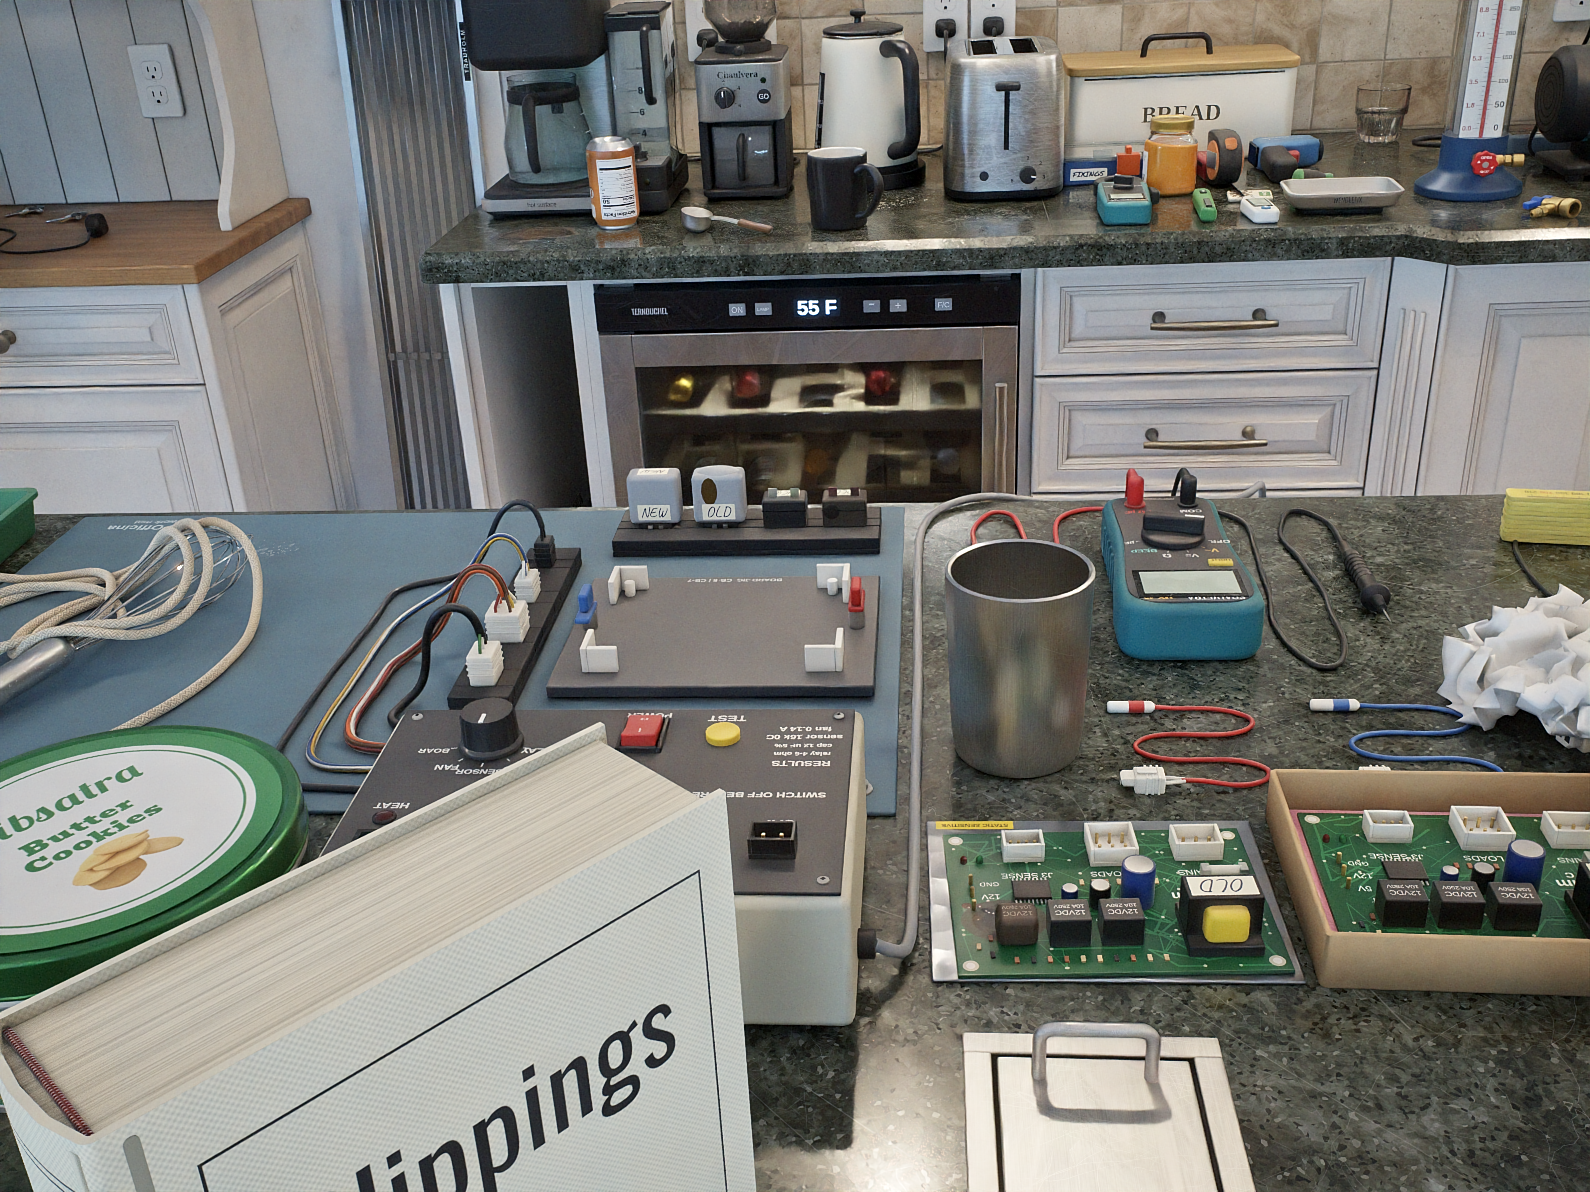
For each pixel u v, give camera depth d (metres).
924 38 2.482
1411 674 0.936
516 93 2.178
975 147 2.141
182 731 0.787
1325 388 2.068
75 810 0.726
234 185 2.483
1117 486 2.148
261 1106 0.318
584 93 2.292
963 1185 0.599
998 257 1.992
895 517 1.180
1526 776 0.782
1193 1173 0.597
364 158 2.621
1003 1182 0.645
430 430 2.870
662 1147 0.413
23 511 1.209
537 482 2.463
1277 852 0.778
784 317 2.078
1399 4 2.425
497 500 2.253
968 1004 0.691
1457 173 2.045
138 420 2.412
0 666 1.026
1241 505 1.177
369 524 1.216
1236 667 0.953
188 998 0.333
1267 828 0.801
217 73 2.447
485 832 0.384
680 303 2.080
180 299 2.320
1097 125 2.356
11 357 2.392
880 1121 0.631
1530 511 1.082
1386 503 1.168
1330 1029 0.667
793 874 0.658
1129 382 2.084
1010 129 2.126
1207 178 2.211
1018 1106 0.632
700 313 2.084
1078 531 1.148
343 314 2.785
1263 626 1.000
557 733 0.773
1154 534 1.025
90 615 1.020
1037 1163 0.605
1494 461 2.045
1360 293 2.009
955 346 2.075
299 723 0.938
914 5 2.478
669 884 0.385
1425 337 1.986
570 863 0.371
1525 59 2.446
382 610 1.069
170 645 1.042
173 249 2.367
